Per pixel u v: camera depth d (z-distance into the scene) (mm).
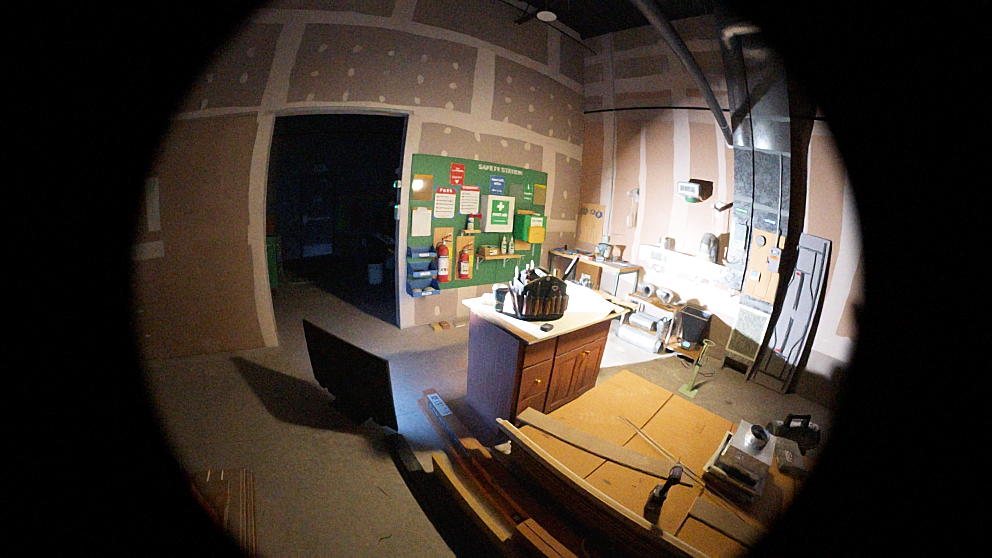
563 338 1719
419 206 3027
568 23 3218
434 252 3147
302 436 1427
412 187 2916
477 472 1422
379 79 2283
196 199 1474
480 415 1965
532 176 3807
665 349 3045
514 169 3607
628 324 3627
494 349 1725
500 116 3266
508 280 4048
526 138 3587
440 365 2642
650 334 3273
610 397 1805
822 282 1501
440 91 2725
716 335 2830
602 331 1993
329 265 5902
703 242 2439
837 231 1322
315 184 6256
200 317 1731
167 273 1389
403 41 2224
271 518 745
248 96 1490
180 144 1181
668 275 3395
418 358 2716
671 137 2975
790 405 1614
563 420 1586
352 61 2018
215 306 1849
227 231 1807
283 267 5459
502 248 3694
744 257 2259
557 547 765
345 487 1156
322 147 5876
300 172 5728
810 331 1670
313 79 1860
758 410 1710
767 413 1626
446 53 2566
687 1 1731
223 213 1729
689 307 3077
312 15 1482
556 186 4131
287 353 2349
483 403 1908
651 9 769
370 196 7087
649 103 3085
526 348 1542
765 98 1477
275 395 1718
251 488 834
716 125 2367
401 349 2842
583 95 3971
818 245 1524
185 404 1128
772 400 1786
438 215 3189
